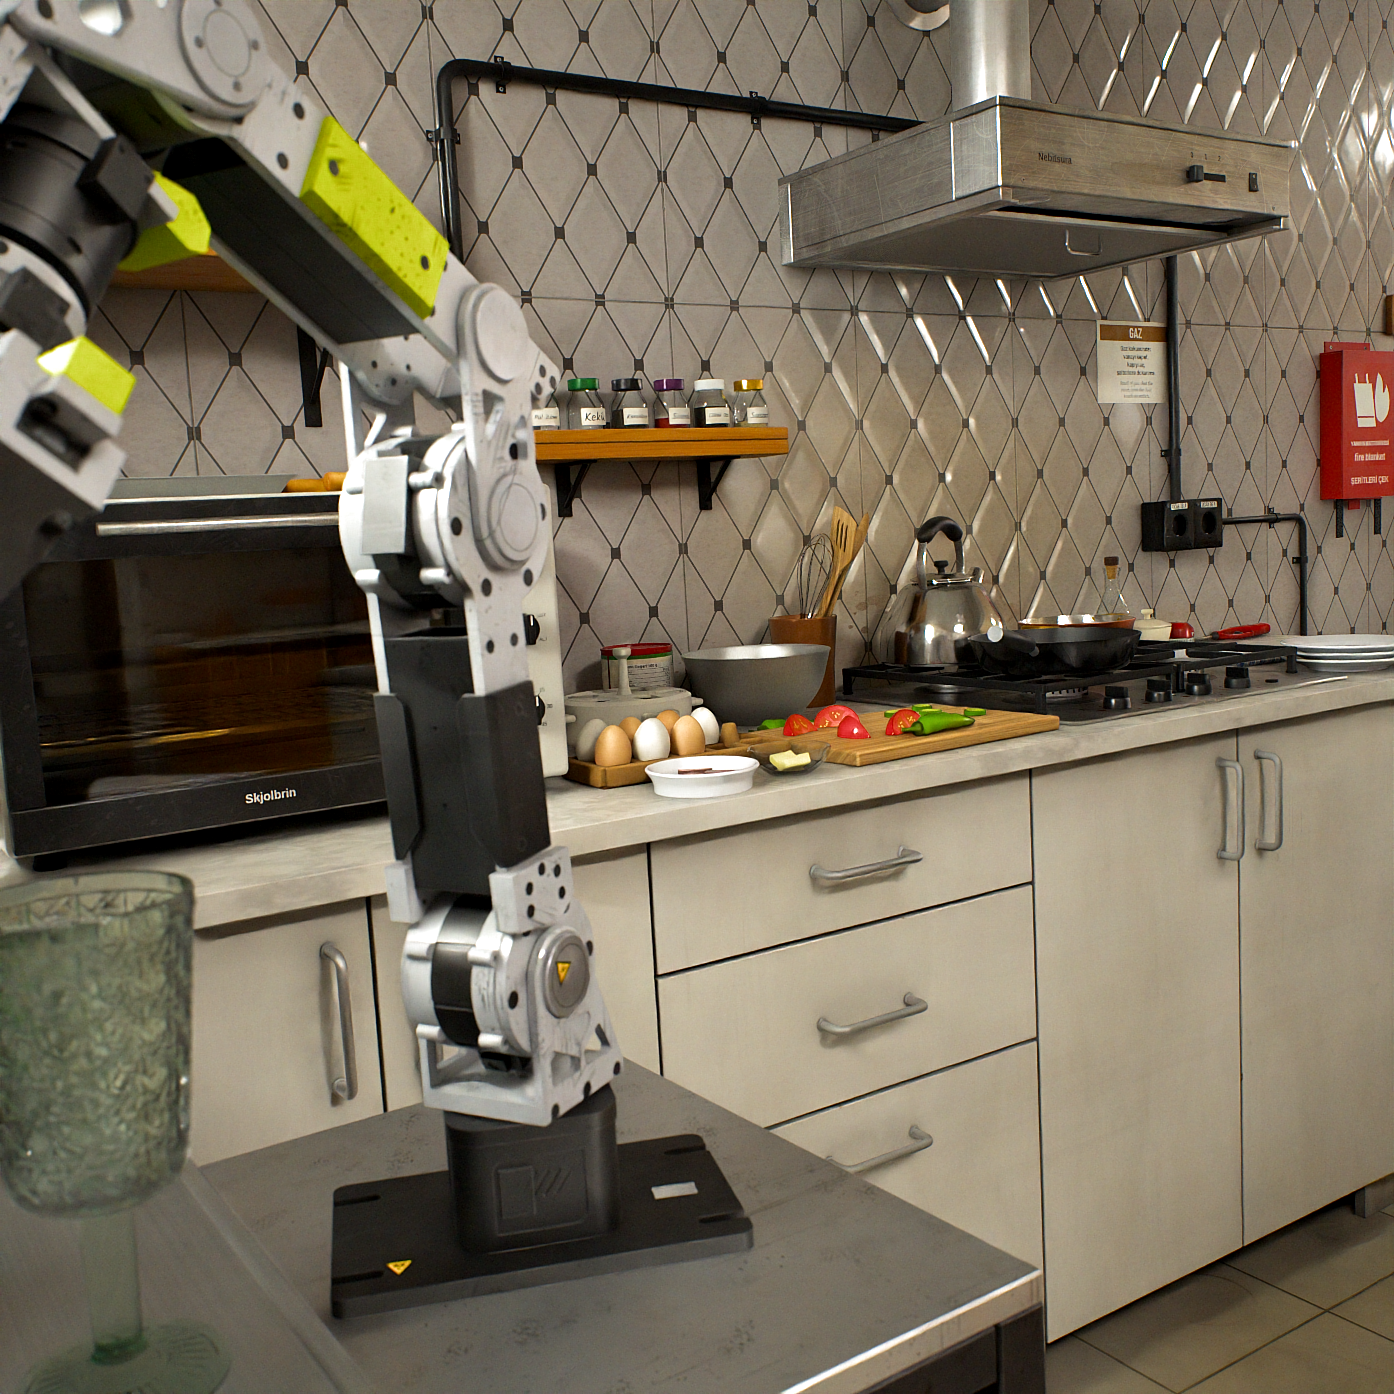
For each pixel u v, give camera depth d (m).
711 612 2.224
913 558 2.439
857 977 1.658
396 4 1.890
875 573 2.396
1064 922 1.841
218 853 1.376
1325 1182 2.195
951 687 2.236
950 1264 0.713
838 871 1.588
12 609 1.267
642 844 1.488
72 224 0.481
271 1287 0.563
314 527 1.408
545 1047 0.715
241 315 1.809
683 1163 0.820
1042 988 1.827
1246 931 2.046
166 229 0.536
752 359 2.233
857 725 1.743
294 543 1.398
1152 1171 1.970
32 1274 0.584
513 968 0.703
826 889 1.625
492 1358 0.654
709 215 2.173
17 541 0.388
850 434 2.348
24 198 0.471
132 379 0.443
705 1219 0.756
